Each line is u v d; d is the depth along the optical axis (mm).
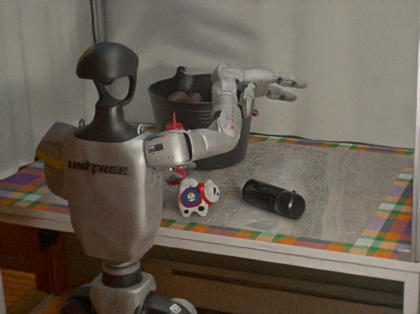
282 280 3382
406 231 2316
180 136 1993
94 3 3122
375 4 2804
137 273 2132
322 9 2864
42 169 2832
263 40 2977
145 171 1991
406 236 2288
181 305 2155
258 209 2477
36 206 2552
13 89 2787
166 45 3128
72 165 2030
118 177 1992
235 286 3427
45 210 2523
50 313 3597
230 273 3451
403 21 2782
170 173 2493
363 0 2817
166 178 2491
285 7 2923
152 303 2141
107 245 2074
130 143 1978
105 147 1988
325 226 2358
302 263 2277
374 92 2895
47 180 2220
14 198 2614
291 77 2314
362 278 3296
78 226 2086
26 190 2669
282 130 3064
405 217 2398
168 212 2478
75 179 2038
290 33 2946
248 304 3424
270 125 3064
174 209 2497
